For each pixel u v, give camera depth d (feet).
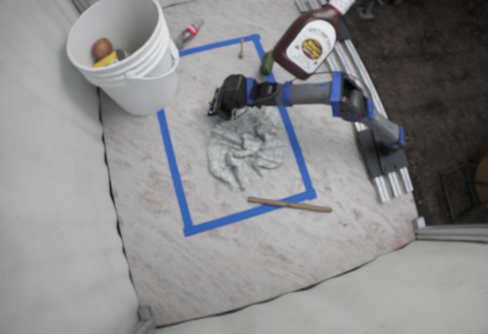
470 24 6.894
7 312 0.992
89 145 2.684
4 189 1.232
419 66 6.425
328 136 3.117
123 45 2.891
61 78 2.253
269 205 2.951
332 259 2.829
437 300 1.328
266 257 2.839
